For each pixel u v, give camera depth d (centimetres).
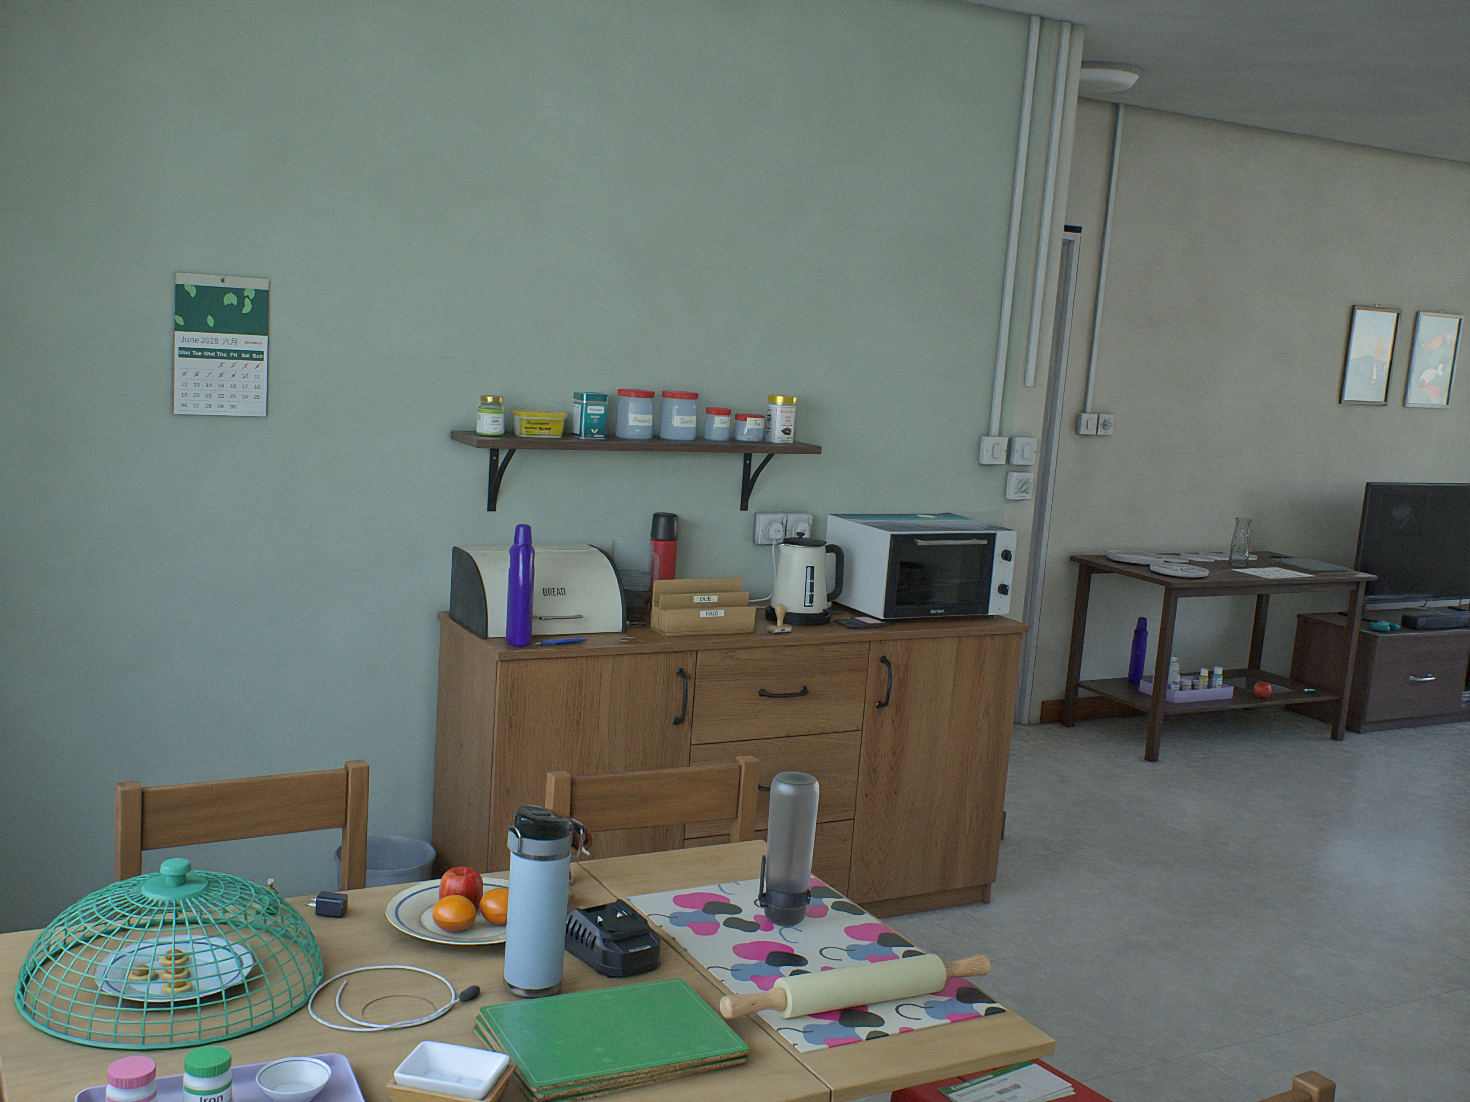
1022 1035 205.6
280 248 360.8
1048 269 473.1
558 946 204.8
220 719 373.7
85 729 358.8
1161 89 572.1
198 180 349.3
